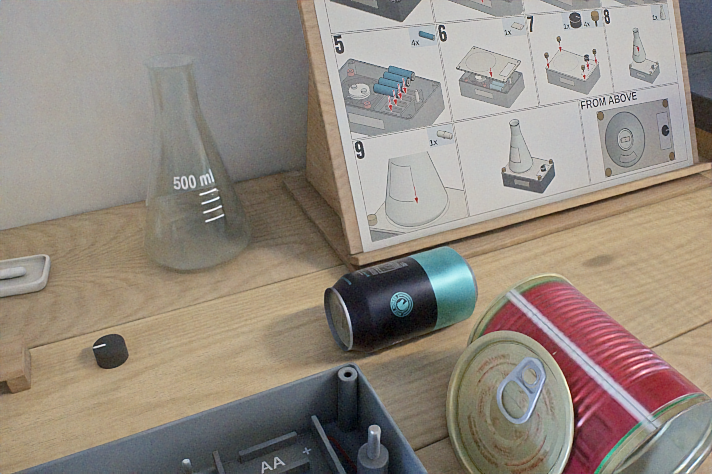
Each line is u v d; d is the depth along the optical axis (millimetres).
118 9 500
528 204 543
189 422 293
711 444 296
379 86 477
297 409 326
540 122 544
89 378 384
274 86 602
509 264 499
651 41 596
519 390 308
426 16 491
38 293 460
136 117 556
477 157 518
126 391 375
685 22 797
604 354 288
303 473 290
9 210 547
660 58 603
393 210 488
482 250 507
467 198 516
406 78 486
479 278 482
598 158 575
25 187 543
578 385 283
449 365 397
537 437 294
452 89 504
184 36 537
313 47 454
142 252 511
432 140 499
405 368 395
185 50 544
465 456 330
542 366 296
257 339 418
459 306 400
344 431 340
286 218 562
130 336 419
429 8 491
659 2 598
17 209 550
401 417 359
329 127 463
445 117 503
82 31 497
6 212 547
